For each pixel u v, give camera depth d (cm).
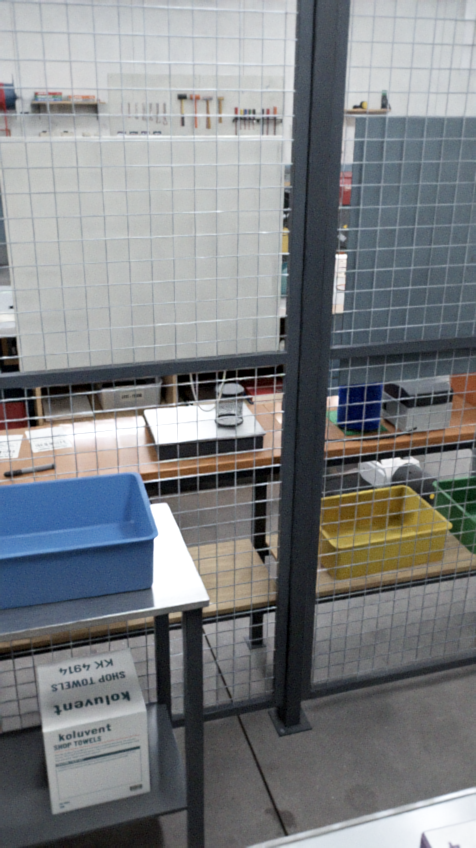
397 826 29.6
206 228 179.5
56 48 804.6
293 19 861.3
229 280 185.9
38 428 227.8
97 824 179.2
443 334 209.1
